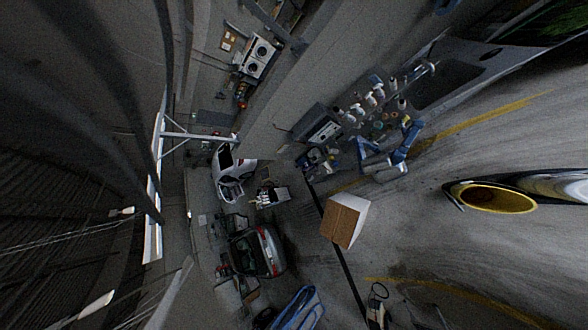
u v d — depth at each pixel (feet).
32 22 9.063
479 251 4.624
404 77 3.976
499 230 4.371
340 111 4.423
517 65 3.215
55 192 11.484
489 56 3.098
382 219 7.367
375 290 7.263
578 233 3.878
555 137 3.932
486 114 4.453
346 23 2.399
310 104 4.694
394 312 6.506
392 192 7.016
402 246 6.412
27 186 10.309
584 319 4.022
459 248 4.898
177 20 9.649
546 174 3.759
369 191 8.024
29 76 0.496
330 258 9.962
